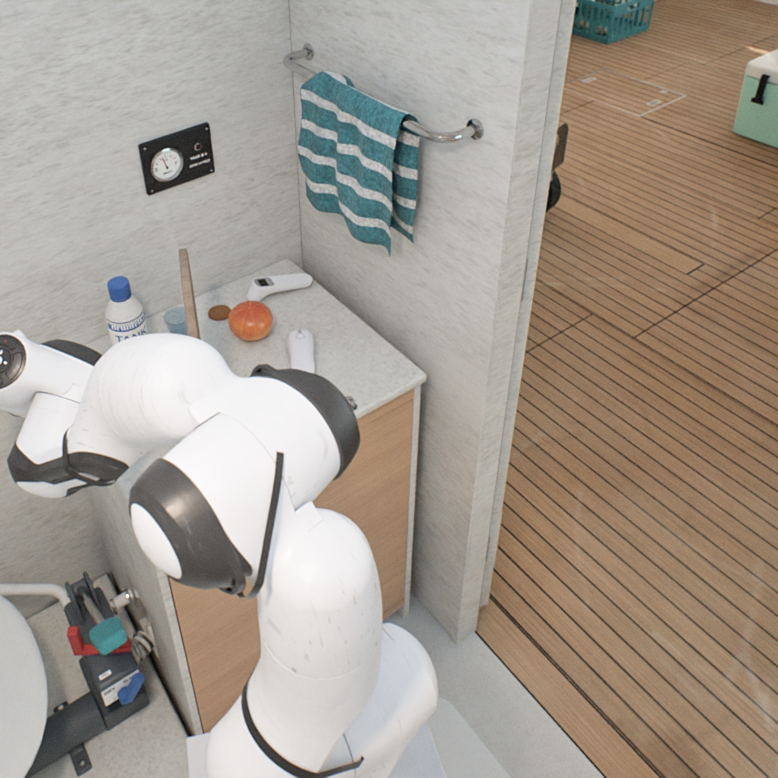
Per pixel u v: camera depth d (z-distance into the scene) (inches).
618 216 127.52
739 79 168.12
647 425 90.82
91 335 62.45
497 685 67.98
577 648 70.13
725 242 119.45
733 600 72.75
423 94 49.14
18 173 53.19
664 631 70.82
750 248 117.72
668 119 154.94
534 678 68.22
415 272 56.62
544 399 95.36
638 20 192.72
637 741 63.56
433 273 54.74
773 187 131.39
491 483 60.77
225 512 23.90
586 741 63.81
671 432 89.71
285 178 66.33
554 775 61.99
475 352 53.62
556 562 77.26
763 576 74.48
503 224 46.83
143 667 67.67
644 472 85.39
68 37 50.99
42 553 70.01
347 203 54.40
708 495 82.37
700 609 72.27
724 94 162.51
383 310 62.35
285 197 67.26
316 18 56.57
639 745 63.31
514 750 63.67
